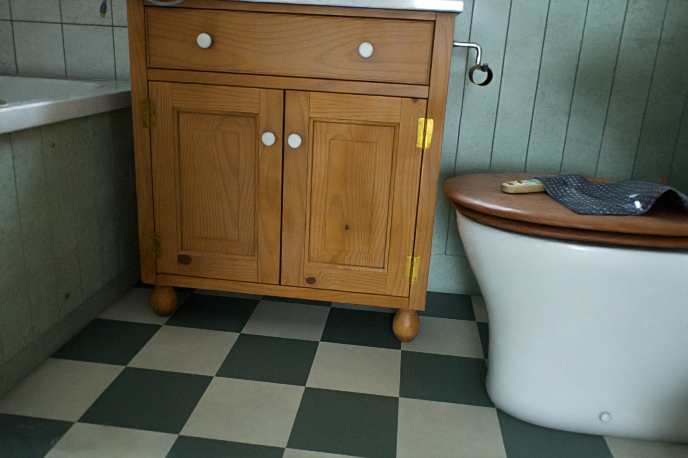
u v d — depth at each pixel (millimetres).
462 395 1247
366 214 1352
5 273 1097
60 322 1332
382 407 1190
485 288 1131
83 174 1335
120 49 1667
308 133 1310
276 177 1348
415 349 1425
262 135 1303
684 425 1112
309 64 1267
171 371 1275
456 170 1655
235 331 1462
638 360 1074
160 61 1302
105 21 1649
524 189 1086
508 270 1047
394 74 1253
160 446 1043
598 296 1010
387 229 1358
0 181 1062
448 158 1647
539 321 1077
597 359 1084
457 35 1549
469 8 1526
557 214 971
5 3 1667
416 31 1222
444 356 1400
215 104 1315
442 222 1703
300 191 1351
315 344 1422
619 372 1090
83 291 1378
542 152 1612
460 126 1618
